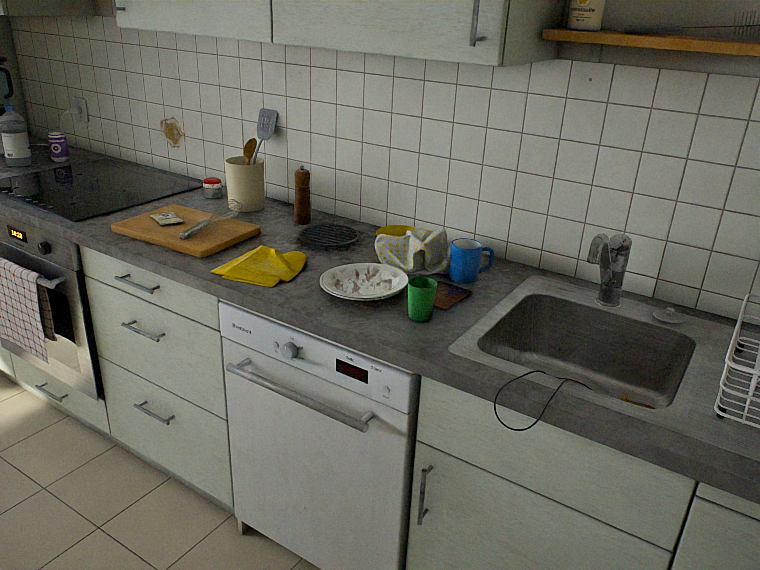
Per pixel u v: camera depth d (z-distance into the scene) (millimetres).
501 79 1624
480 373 1243
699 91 1390
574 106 1547
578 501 1236
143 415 2063
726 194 1428
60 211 1977
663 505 1138
